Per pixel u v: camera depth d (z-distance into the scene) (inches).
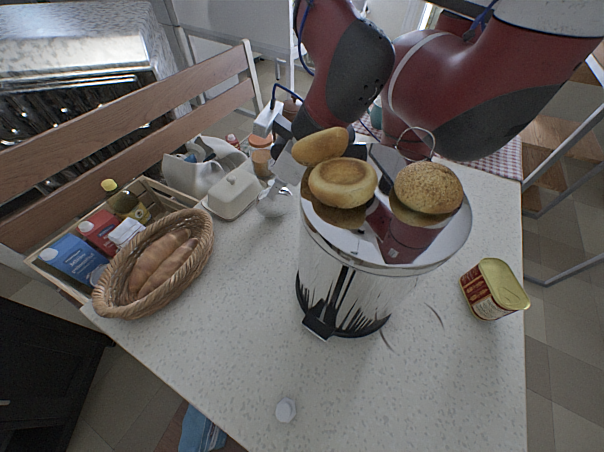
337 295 12.70
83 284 31.43
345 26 11.83
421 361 16.98
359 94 12.53
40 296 49.03
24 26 35.53
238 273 20.84
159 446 22.57
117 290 18.93
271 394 15.64
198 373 16.28
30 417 28.18
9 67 32.27
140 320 18.30
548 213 65.77
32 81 34.49
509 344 17.78
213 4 59.09
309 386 15.95
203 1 59.96
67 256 26.09
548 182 58.60
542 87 10.12
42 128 38.69
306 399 15.52
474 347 17.60
